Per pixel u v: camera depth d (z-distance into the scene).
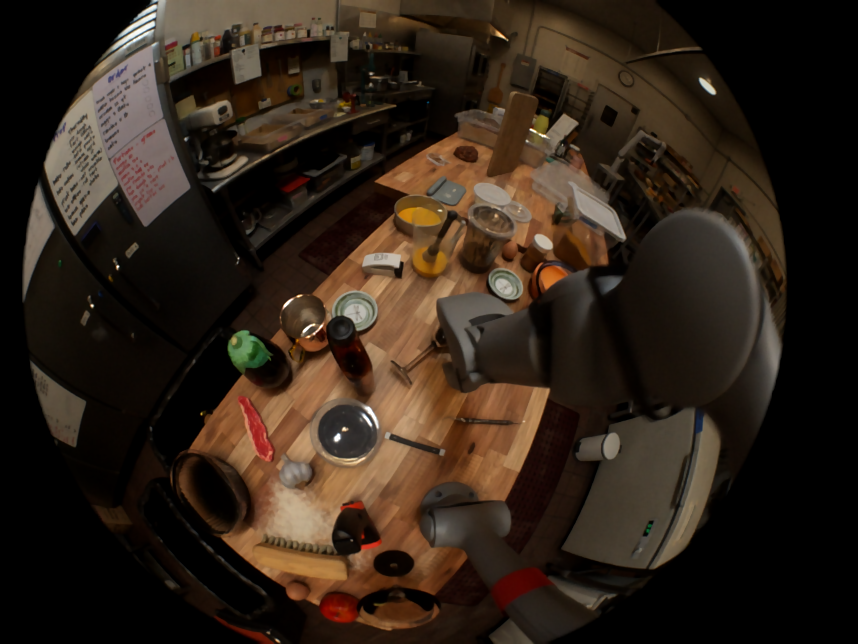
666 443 0.472
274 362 0.340
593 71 1.991
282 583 0.138
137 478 0.453
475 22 1.991
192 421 0.462
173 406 0.397
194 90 0.768
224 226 1.547
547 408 1.196
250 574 0.167
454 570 0.205
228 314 1.389
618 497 0.539
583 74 2.176
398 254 0.558
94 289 0.339
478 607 0.362
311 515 0.263
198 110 0.639
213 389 0.550
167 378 0.849
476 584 0.510
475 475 0.331
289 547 0.197
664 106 1.373
